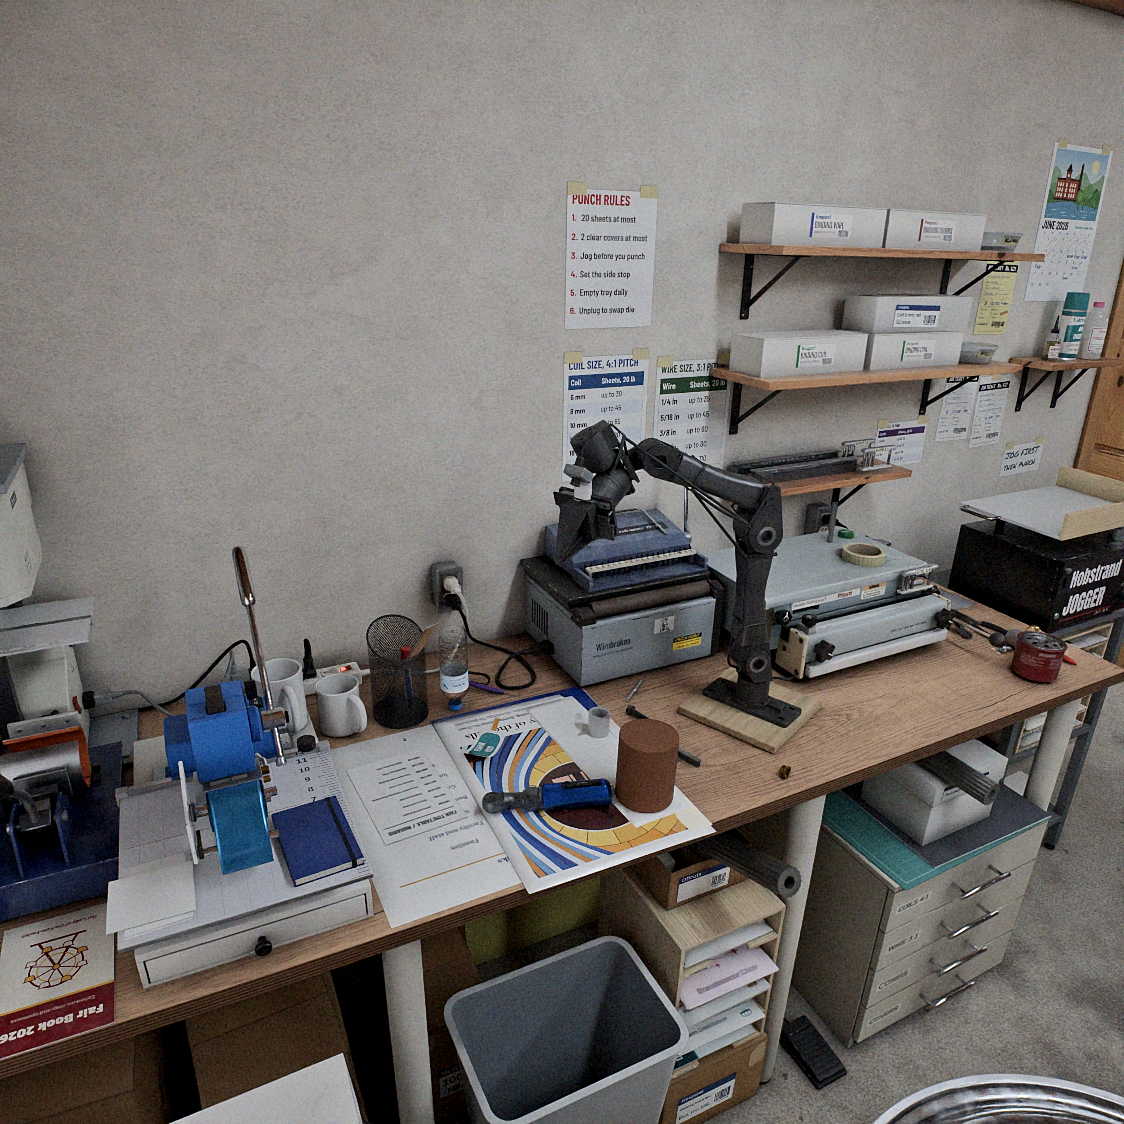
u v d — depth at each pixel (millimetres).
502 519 1805
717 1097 1713
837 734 1552
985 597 2162
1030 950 2170
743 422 2013
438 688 1689
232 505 1534
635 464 1405
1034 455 2597
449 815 1317
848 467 2063
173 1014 980
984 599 2166
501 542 1825
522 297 1646
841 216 1733
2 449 1252
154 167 1289
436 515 1731
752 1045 1702
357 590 1710
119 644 1528
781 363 1795
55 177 1235
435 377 1624
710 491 1395
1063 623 2045
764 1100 1781
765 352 1763
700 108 1673
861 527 2342
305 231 1424
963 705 1654
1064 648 1717
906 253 1773
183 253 1352
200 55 1263
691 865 1550
